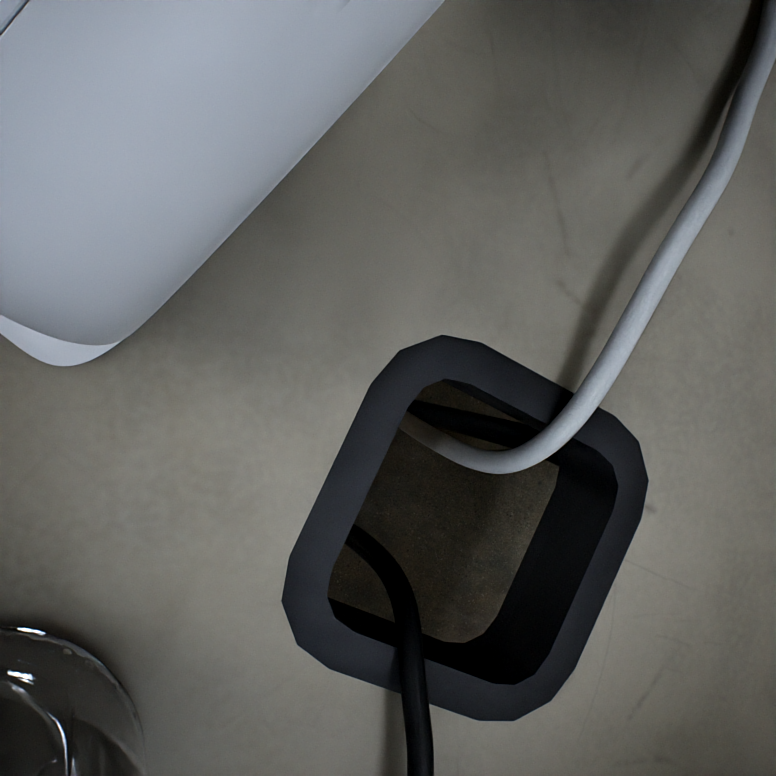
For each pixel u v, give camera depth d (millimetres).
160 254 57
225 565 171
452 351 183
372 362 178
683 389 207
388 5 56
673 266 184
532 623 210
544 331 192
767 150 209
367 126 173
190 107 50
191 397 165
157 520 165
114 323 63
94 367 159
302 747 181
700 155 202
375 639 184
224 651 173
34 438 156
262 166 57
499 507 1036
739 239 209
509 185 185
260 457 171
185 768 172
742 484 217
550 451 194
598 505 208
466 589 1030
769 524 221
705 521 214
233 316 167
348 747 185
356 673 183
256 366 169
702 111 201
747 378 214
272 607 175
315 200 170
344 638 180
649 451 205
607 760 210
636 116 195
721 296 209
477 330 186
